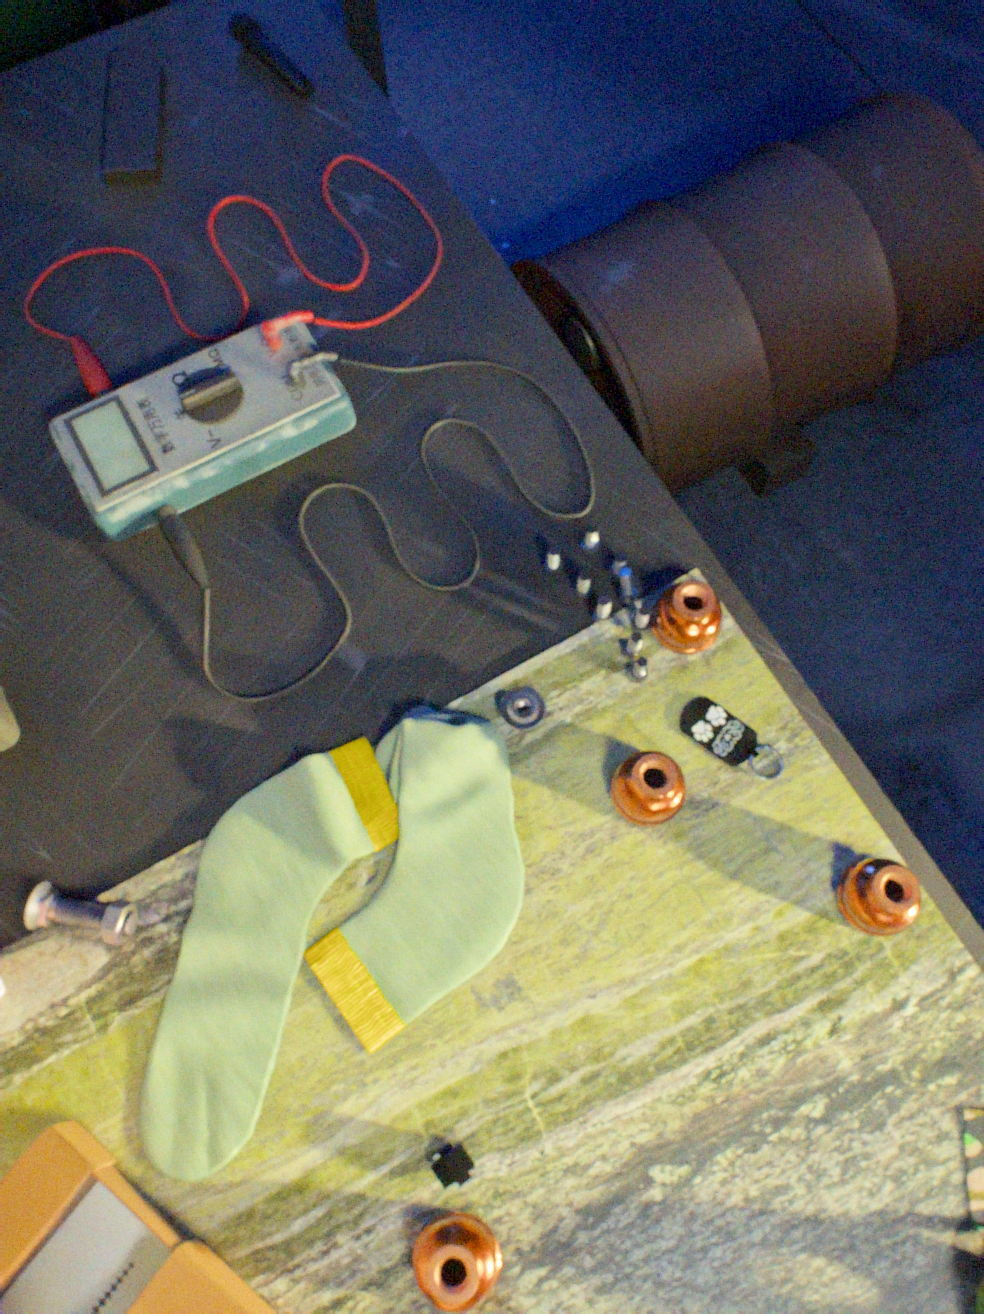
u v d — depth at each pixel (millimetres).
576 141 1846
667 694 645
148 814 623
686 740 634
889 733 1467
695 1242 541
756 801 621
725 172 1393
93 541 686
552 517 691
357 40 1161
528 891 603
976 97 1878
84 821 622
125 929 581
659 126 1857
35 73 830
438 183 790
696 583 628
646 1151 556
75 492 699
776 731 636
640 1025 578
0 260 766
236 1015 575
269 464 694
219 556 682
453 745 612
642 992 584
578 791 624
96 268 763
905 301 1356
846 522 1582
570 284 1264
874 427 1640
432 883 602
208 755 636
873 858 588
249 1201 548
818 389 1381
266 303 752
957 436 1634
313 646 660
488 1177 552
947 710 1478
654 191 1806
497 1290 534
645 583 674
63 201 785
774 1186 550
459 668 654
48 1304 528
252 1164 554
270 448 679
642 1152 556
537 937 594
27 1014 581
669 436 1304
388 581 675
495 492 698
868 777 629
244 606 670
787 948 592
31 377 731
